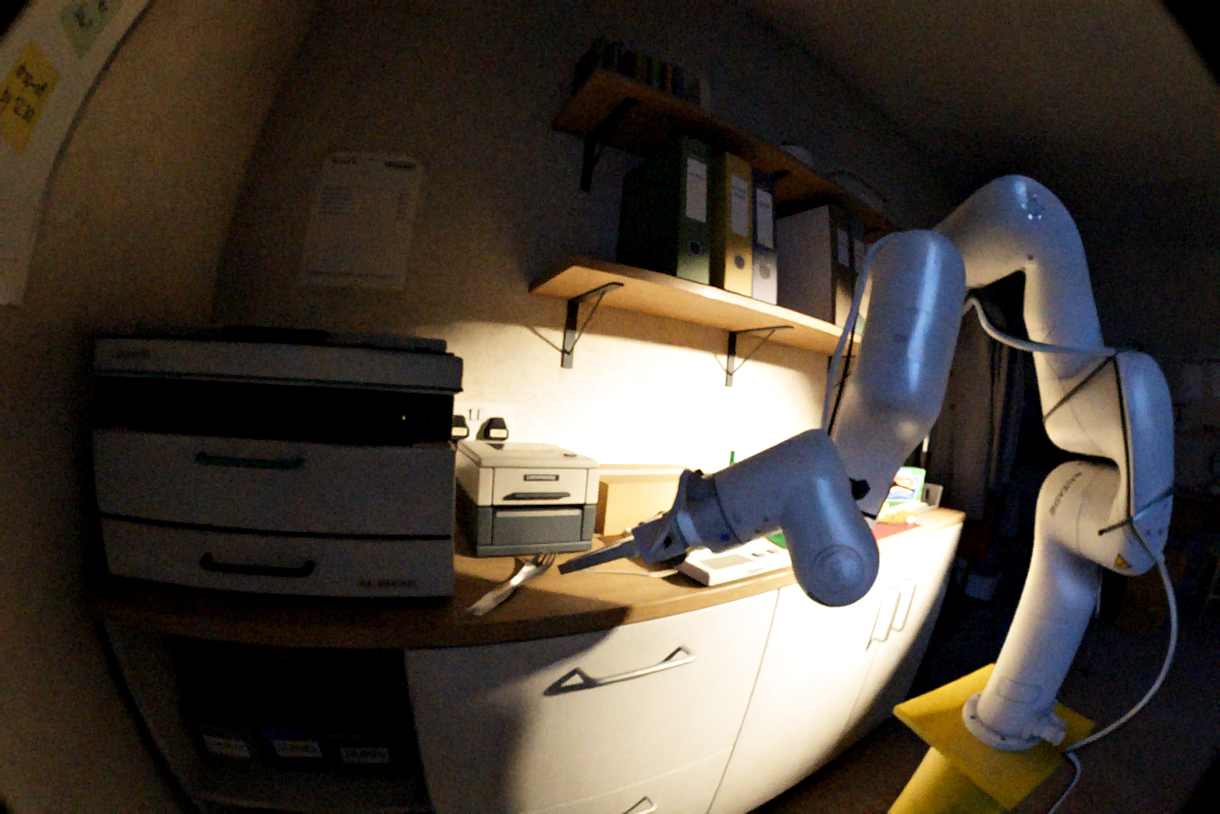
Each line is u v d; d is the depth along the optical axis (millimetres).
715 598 512
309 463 345
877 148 1455
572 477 602
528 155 843
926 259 266
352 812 350
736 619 537
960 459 1127
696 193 743
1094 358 211
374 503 373
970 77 990
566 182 887
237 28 308
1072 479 251
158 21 140
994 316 1008
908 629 846
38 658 107
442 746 376
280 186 633
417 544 393
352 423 533
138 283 340
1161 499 133
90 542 251
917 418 285
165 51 189
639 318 992
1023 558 2275
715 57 1041
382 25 645
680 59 987
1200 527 770
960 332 1129
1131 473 156
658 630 481
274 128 600
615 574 549
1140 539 146
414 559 392
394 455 379
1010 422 1123
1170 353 1144
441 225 786
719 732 561
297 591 342
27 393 154
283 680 407
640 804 513
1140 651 669
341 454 357
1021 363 1130
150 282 370
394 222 745
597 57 727
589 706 451
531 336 888
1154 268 1168
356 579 368
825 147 1277
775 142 1159
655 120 792
